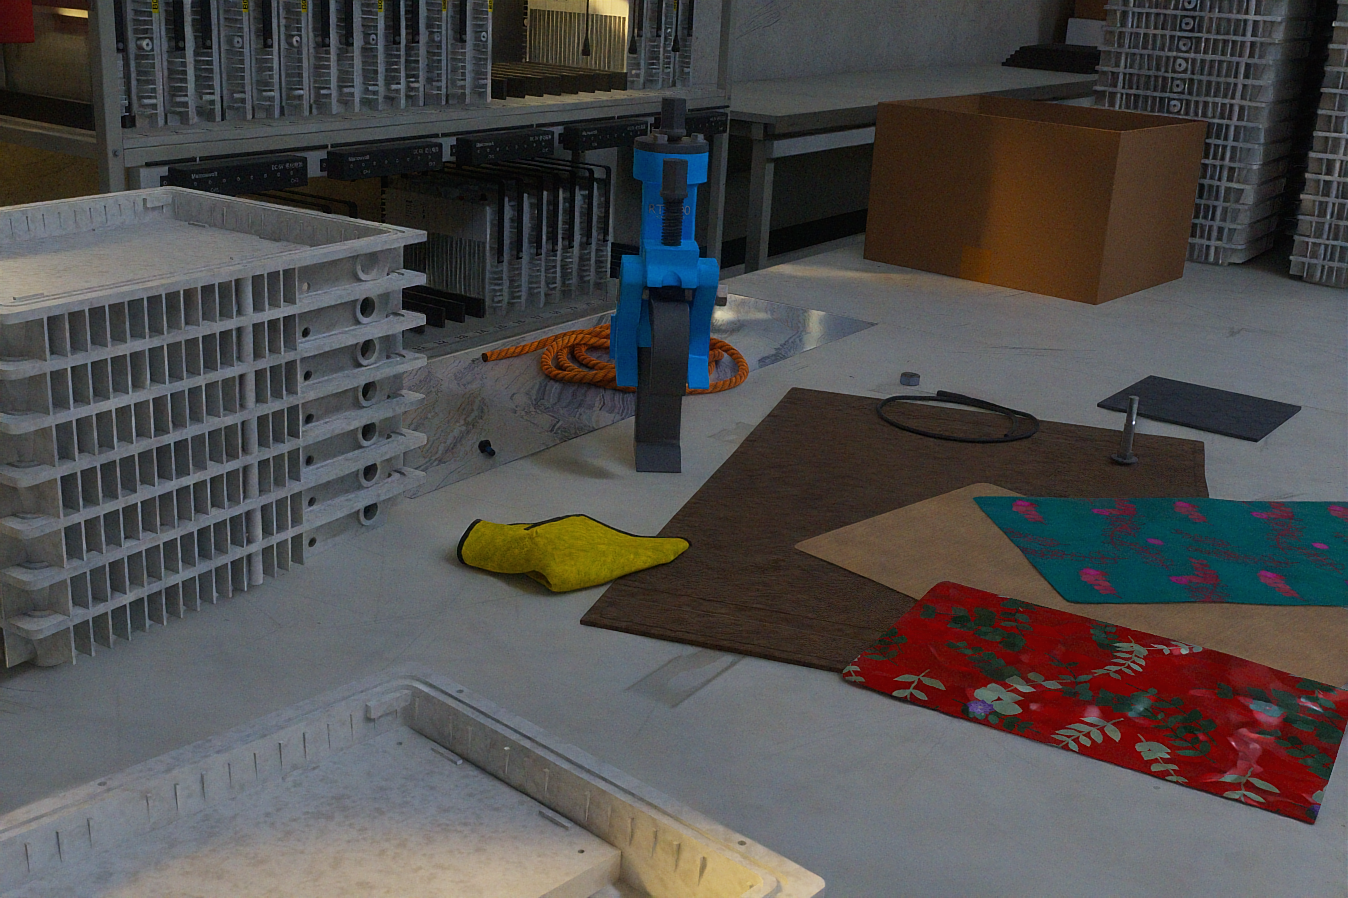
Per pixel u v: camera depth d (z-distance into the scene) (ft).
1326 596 3.732
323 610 3.362
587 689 3.074
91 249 3.604
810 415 4.947
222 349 3.212
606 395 5.065
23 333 2.810
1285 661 3.363
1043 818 2.701
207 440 3.182
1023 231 7.031
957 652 3.295
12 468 2.848
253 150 8.708
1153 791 2.811
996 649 3.319
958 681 3.160
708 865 2.144
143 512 3.127
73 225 3.783
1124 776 2.858
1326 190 7.533
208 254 3.622
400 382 3.827
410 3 10.000
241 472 3.291
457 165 12.343
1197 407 5.283
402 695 2.543
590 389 5.123
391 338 3.764
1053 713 3.055
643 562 3.614
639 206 16.893
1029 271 7.055
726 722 2.974
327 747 2.458
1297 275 7.853
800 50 19.104
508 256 11.385
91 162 10.955
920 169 7.313
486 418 4.751
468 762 2.464
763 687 3.124
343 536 3.730
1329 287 7.589
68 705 2.897
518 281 11.502
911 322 6.354
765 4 18.164
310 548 3.633
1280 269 7.991
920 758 2.881
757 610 3.454
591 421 4.781
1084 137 6.741
